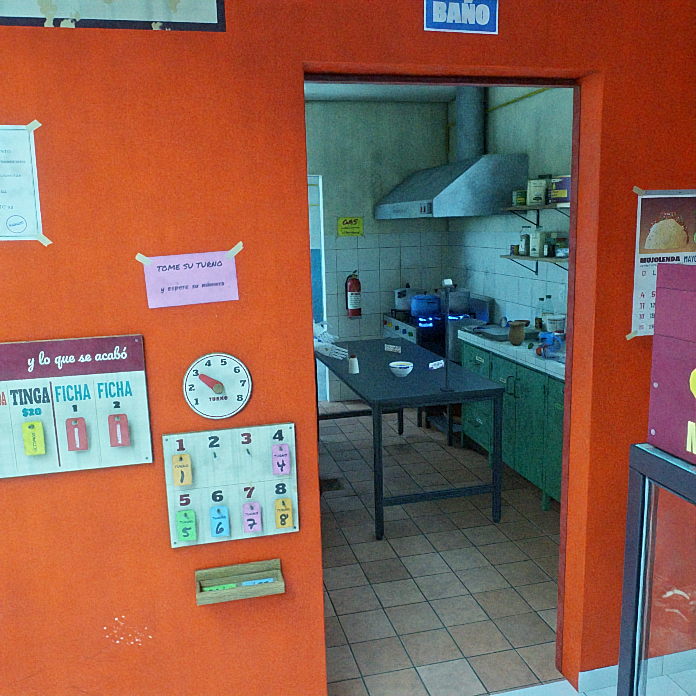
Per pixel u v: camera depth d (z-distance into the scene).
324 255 6.089
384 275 6.252
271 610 2.037
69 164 1.698
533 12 1.909
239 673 2.048
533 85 2.070
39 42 1.635
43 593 1.868
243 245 1.832
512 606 2.913
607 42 1.976
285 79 1.784
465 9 1.860
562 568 2.409
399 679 2.469
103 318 1.780
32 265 1.718
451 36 1.866
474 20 1.871
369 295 6.251
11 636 1.867
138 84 1.703
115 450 1.830
